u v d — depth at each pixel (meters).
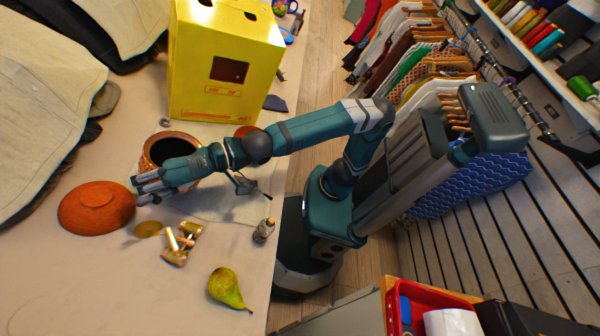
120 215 0.562
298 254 1.346
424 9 2.038
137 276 0.541
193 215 0.654
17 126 0.500
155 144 0.626
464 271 1.466
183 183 0.515
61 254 0.514
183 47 0.627
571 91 1.103
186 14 0.599
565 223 1.142
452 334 0.475
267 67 0.738
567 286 1.080
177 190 0.521
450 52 1.604
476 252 1.438
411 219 1.733
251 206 0.735
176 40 0.610
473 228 1.496
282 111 1.017
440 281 1.580
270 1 1.538
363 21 3.029
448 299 0.566
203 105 0.779
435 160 0.802
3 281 0.469
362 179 1.131
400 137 0.988
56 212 0.548
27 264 0.490
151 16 0.806
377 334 0.560
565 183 1.186
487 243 1.400
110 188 0.567
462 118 1.250
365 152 0.862
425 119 0.911
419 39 1.828
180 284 0.563
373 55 2.444
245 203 0.733
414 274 1.772
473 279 1.409
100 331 0.478
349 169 1.006
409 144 0.913
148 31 0.801
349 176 1.005
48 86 0.539
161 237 0.598
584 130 1.184
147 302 0.524
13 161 0.490
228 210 0.700
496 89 0.629
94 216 0.532
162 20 0.831
